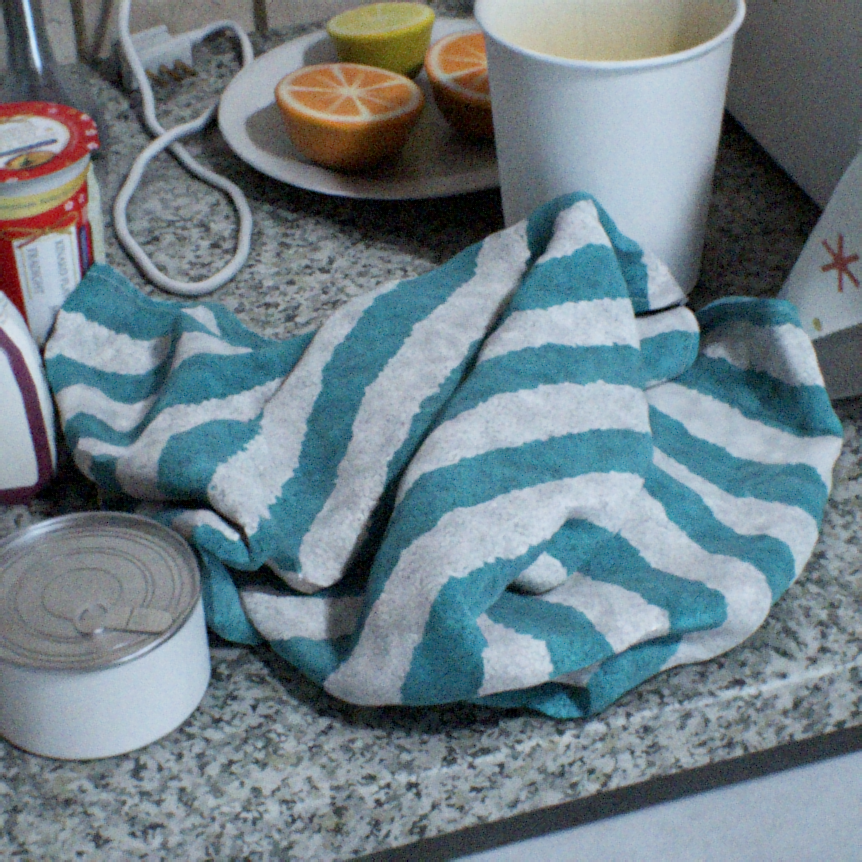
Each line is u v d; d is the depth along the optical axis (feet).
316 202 3.462
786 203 3.406
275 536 2.494
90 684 2.368
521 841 2.632
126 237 3.354
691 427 2.875
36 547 2.538
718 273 3.243
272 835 2.388
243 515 2.490
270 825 2.378
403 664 2.378
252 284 3.265
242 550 2.481
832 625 2.584
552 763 2.466
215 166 3.572
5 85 3.499
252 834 2.378
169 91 3.802
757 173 3.488
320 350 2.814
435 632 2.353
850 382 2.989
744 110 3.500
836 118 3.178
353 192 3.363
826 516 2.756
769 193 3.434
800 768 2.718
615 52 3.228
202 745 2.455
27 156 2.871
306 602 2.572
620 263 3.026
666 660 2.483
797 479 2.717
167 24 3.935
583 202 2.931
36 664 2.370
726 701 2.499
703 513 2.666
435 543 2.395
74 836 2.346
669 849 2.726
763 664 2.532
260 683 2.536
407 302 2.886
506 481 2.491
